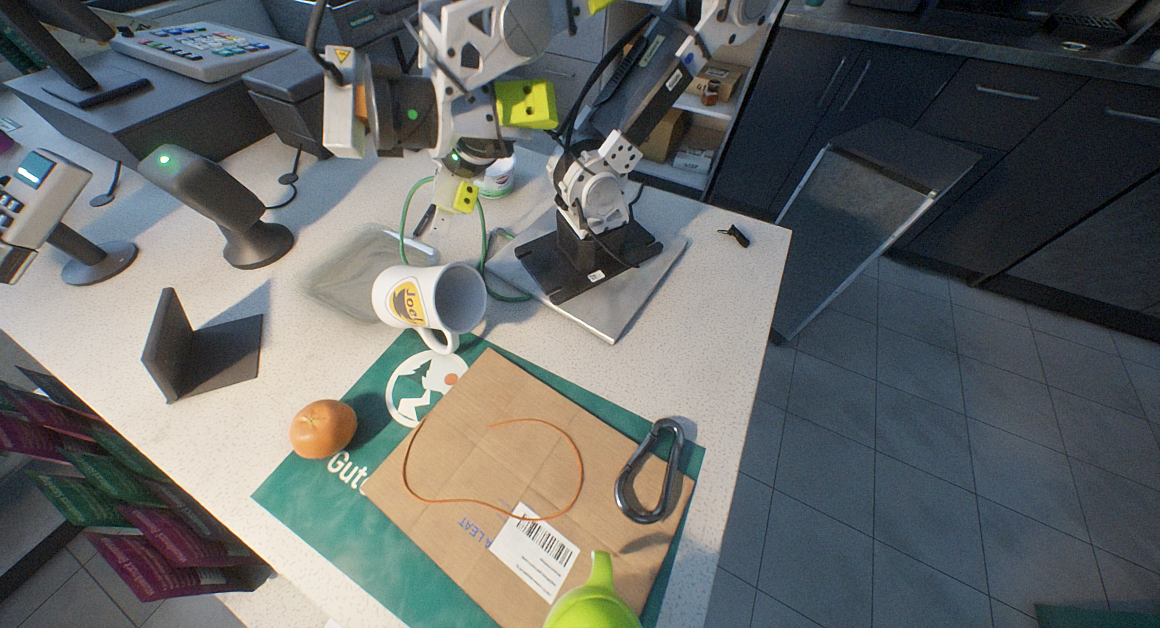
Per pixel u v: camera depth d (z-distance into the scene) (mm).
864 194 983
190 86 708
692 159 2019
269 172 725
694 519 372
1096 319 1560
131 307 528
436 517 368
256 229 559
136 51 757
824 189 1057
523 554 350
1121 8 1161
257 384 458
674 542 359
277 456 407
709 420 432
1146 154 1158
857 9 1330
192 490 386
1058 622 961
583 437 415
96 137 672
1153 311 1434
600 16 1591
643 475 392
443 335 501
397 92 283
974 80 1217
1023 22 1156
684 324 513
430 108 297
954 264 1650
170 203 668
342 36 1259
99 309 526
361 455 407
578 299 524
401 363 475
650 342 495
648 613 328
